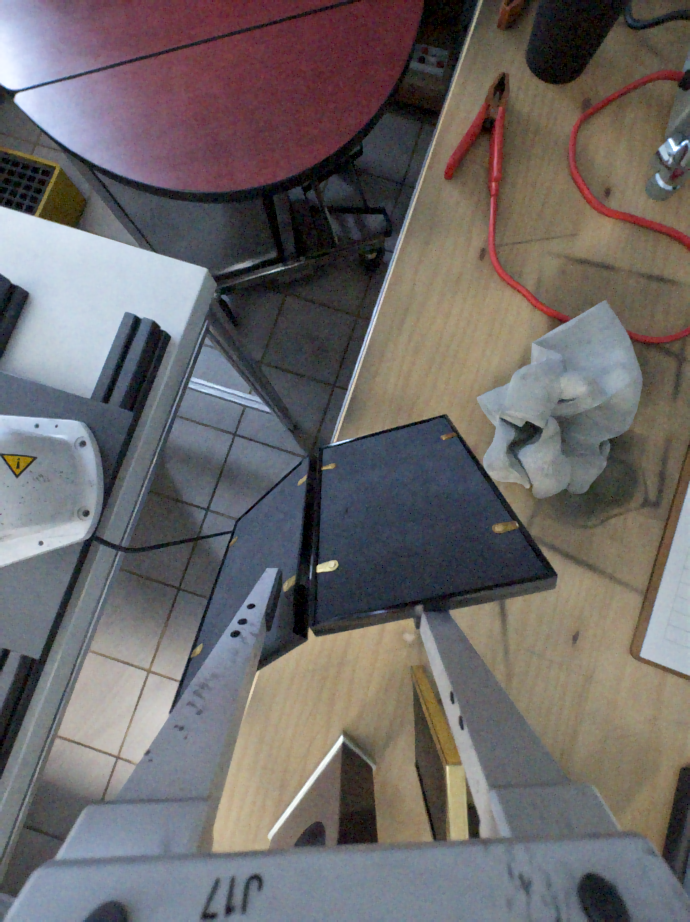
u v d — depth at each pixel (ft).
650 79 1.196
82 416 1.279
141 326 1.335
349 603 0.479
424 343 1.197
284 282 4.027
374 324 1.204
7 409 1.281
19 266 1.499
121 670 3.893
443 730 0.770
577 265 1.228
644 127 1.283
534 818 0.236
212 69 1.855
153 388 1.447
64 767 3.791
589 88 1.298
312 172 1.830
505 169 1.264
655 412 1.176
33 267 1.498
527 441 1.125
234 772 1.060
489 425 1.170
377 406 1.175
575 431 1.104
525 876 0.169
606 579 1.121
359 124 1.826
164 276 1.496
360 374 1.184
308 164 1.802
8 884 3.676
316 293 4.343
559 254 1.232
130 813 0.231
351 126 1.825
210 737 0.287
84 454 1.235
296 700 1.081
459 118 1.284
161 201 2.816
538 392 0.995
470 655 0.383
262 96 1.840
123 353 1.337
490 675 0.357
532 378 0.999
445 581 0.467
